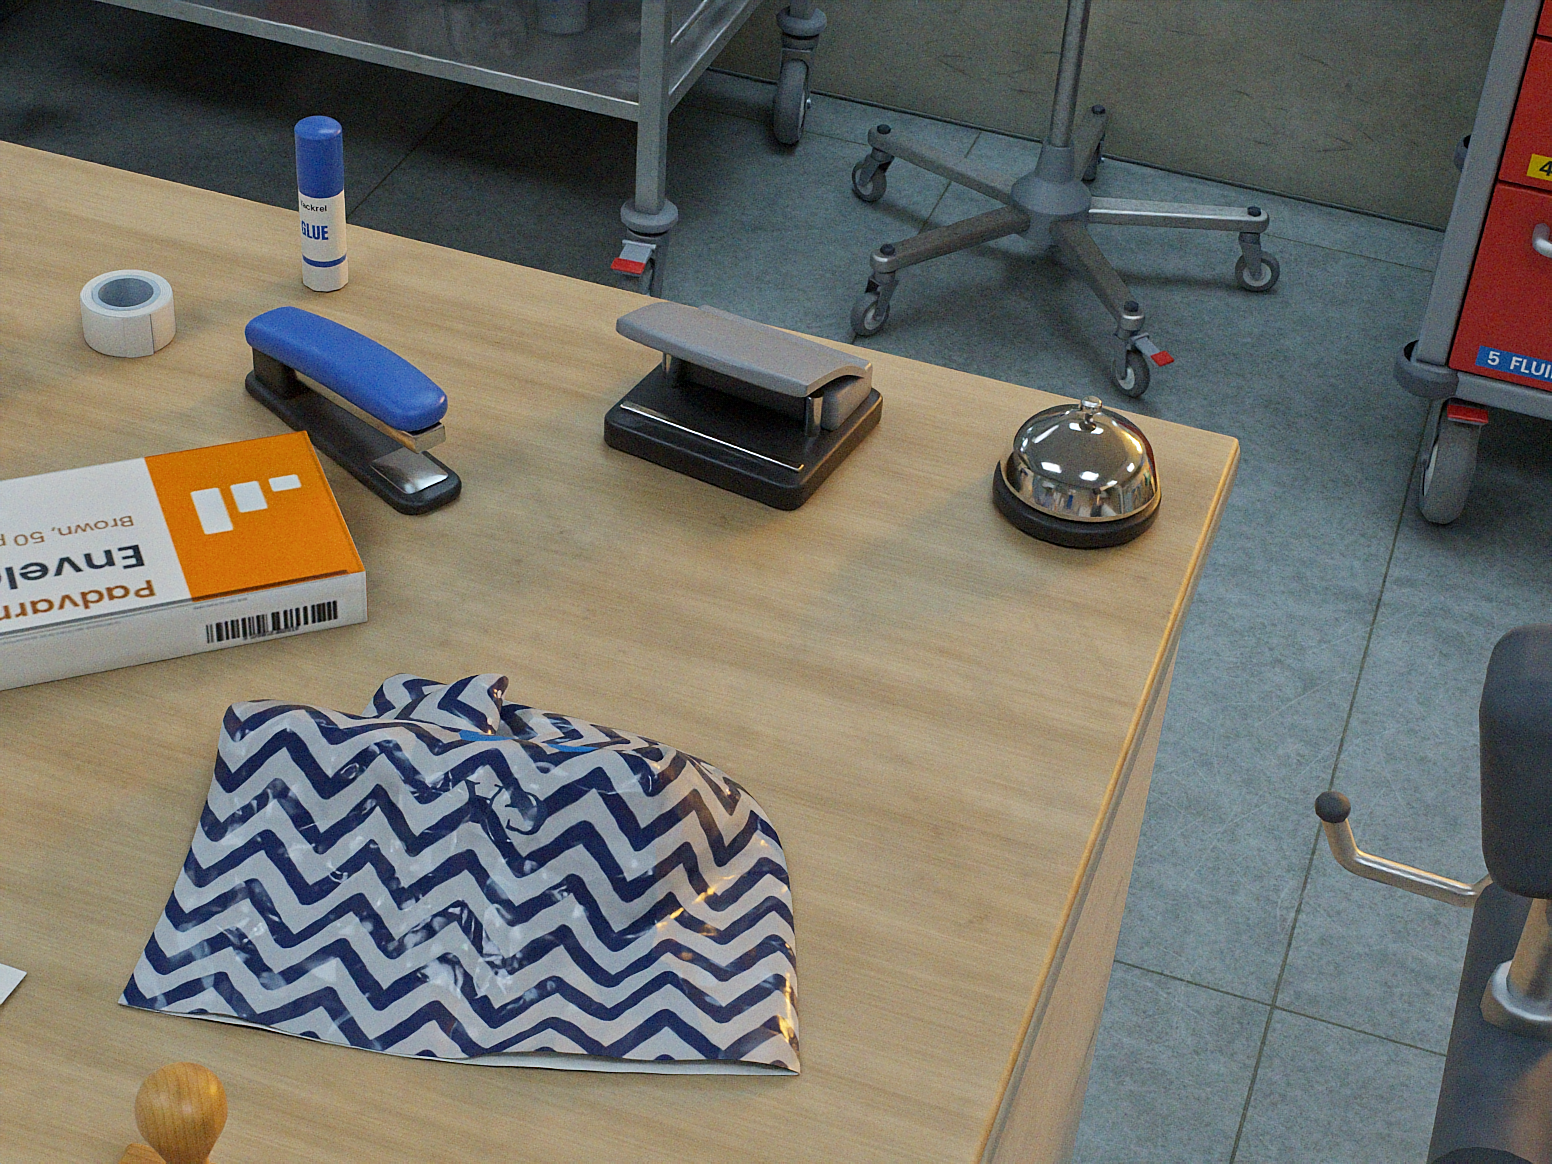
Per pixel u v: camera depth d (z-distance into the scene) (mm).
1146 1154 1935
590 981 1039
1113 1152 1935
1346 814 1230
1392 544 2556
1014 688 1200
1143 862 2181
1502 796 896
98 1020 1009
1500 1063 960
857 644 1218
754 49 3215
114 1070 990
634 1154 974
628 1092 997
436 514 1276
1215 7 2983
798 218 2979
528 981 1033
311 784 1072
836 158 3094
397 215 2929
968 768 1155
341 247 1417
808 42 3061
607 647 1205
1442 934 2136
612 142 3091
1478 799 2269
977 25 3096
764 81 3232
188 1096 888
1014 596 1254
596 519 1281
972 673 1207
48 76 3134
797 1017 1030
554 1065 1003
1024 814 1134
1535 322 2413
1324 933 2129
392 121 3098
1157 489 1296
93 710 1149
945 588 1255
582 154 3064
